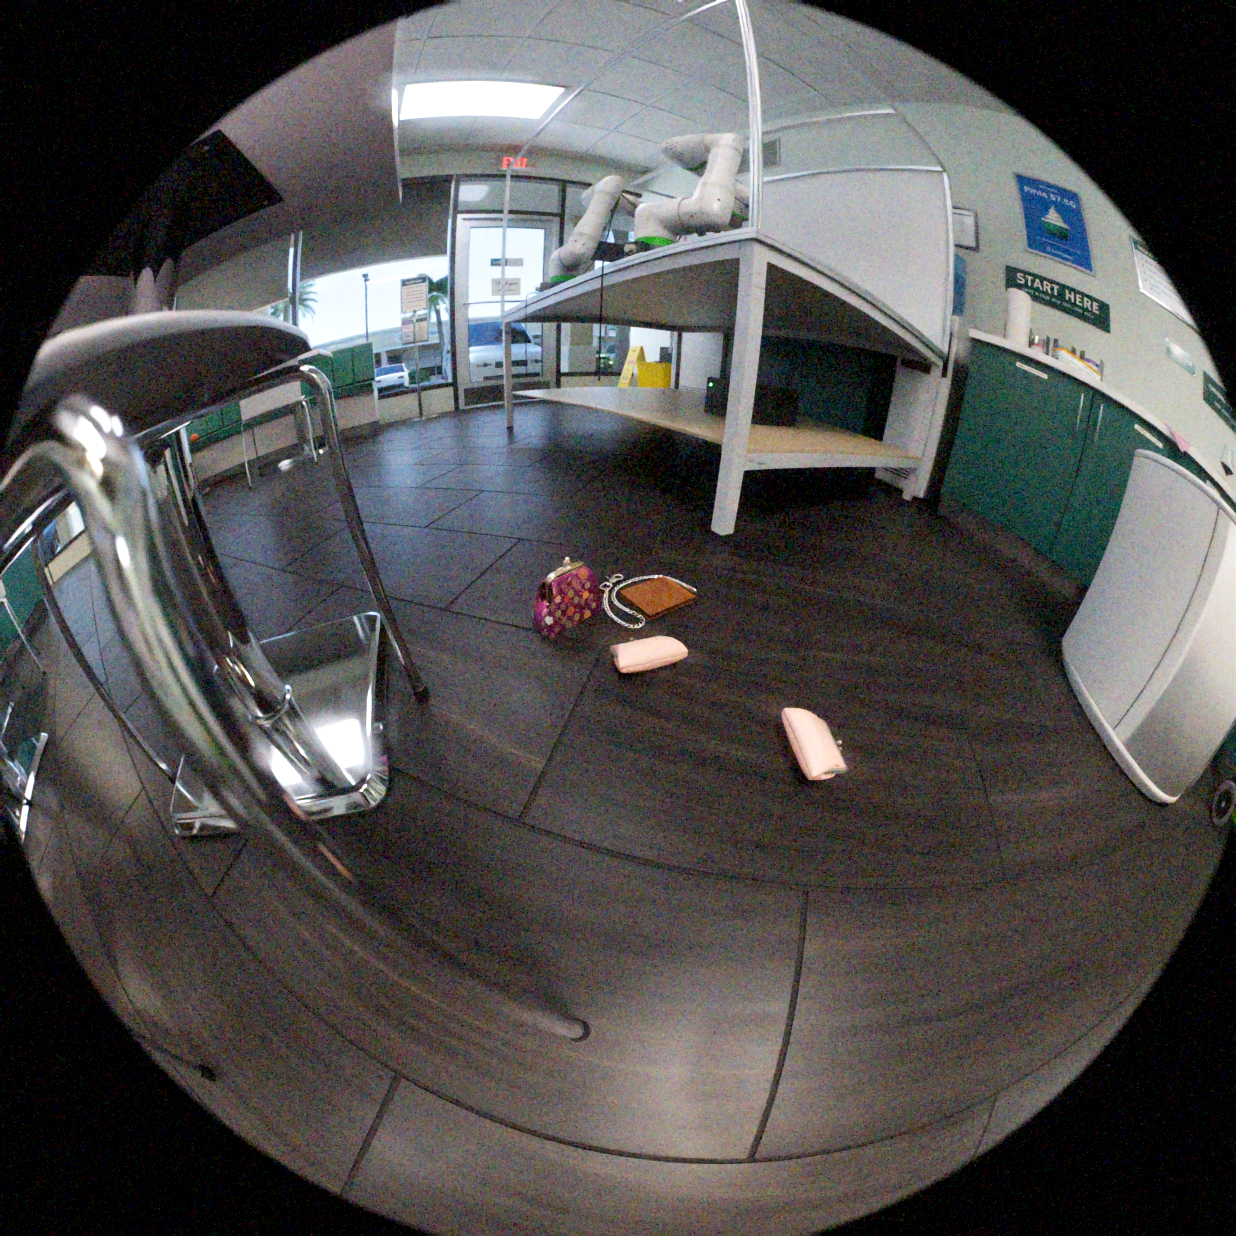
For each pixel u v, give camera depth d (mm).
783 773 429
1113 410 451
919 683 551
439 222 2073
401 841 334
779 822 377
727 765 441
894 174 634
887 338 1098
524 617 660
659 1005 227
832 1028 185
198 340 61
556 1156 89
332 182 166
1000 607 781
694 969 255
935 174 471
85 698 291
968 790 376
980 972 175
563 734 473
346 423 2509
